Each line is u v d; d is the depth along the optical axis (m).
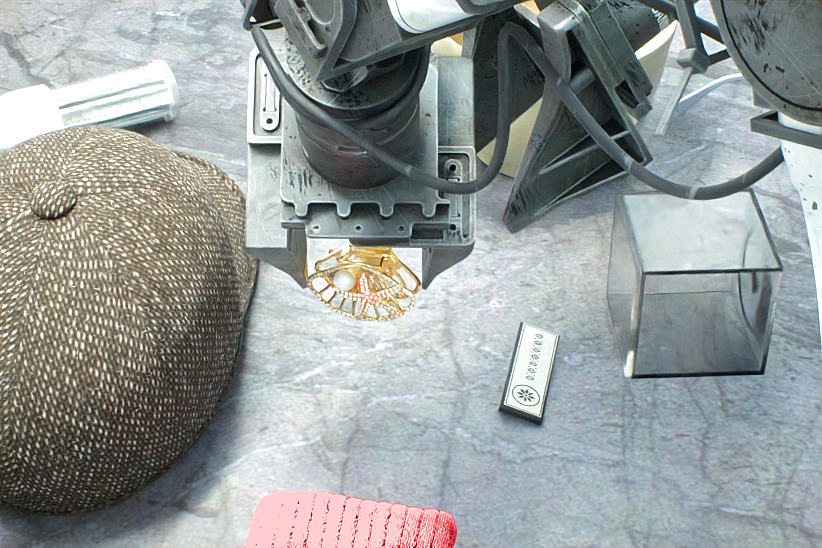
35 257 0.778
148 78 1.094
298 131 0.737
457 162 0.773
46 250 0.780
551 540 0.805
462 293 0.965
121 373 0.771
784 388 0.897
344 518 0.766
